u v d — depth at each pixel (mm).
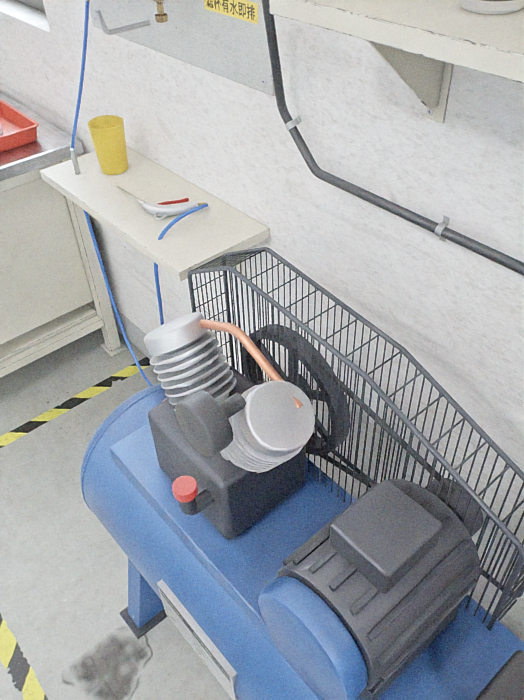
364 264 1069
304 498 1036
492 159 790
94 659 1410
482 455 1063
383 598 717
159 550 1100
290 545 973
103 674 1386
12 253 1786
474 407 1024
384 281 1050
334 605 703
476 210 844
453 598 781
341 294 1157
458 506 839
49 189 1763
